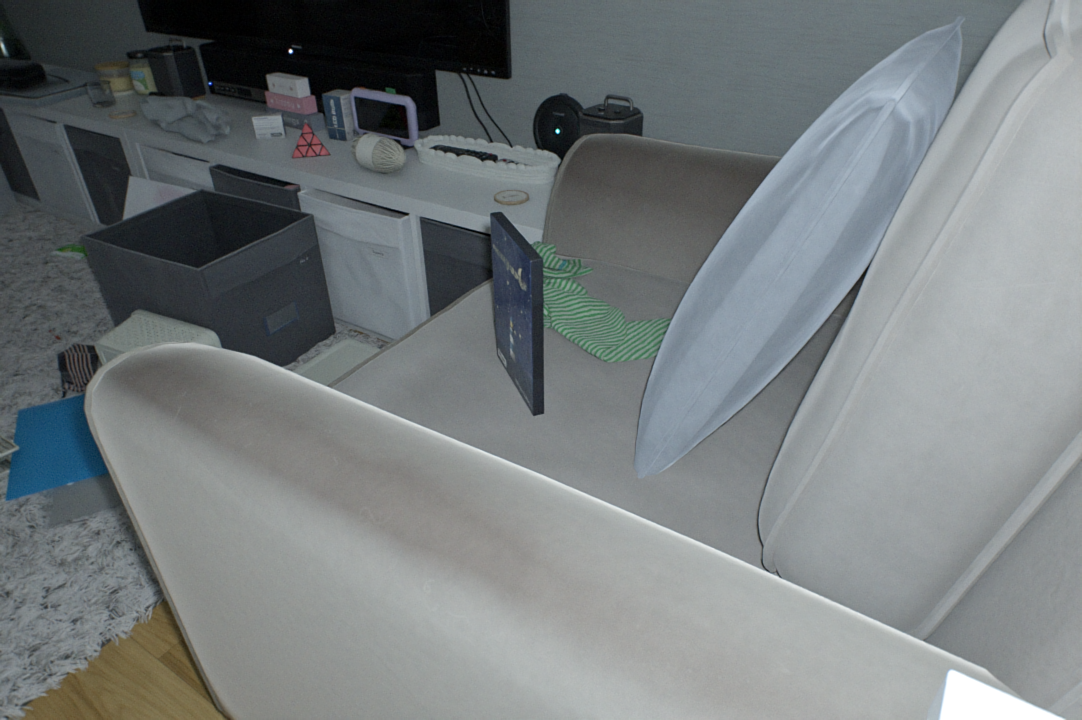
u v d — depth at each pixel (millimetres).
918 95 531
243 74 2098
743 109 1446
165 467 580
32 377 1648
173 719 971
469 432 766
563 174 1213
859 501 479
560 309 961
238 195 1792
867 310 447
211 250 1854
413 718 530
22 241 2318
